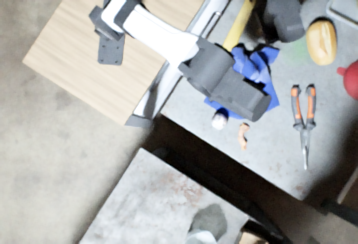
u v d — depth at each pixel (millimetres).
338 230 2041
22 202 2092
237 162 2069
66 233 2080
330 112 1272
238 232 1207
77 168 2091
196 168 2033
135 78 1259
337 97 1274
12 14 2132
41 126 2105
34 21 2127
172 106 1287
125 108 1256
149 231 1215
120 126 2093
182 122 1284
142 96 1260
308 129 1256
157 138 2085
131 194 1220
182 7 1263
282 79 1281
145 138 2087
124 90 1258
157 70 1258
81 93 1262
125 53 1263
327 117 1272
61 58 1268
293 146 1272
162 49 754
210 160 2073
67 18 1272
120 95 1258
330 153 1267
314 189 1265
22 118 2109
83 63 1265
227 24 1292
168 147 2082
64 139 2098
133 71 1260
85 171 2089
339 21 1283
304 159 1256
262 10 1113
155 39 762
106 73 1262
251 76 1229
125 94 1258
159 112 2090
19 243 2084
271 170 1271
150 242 1213
